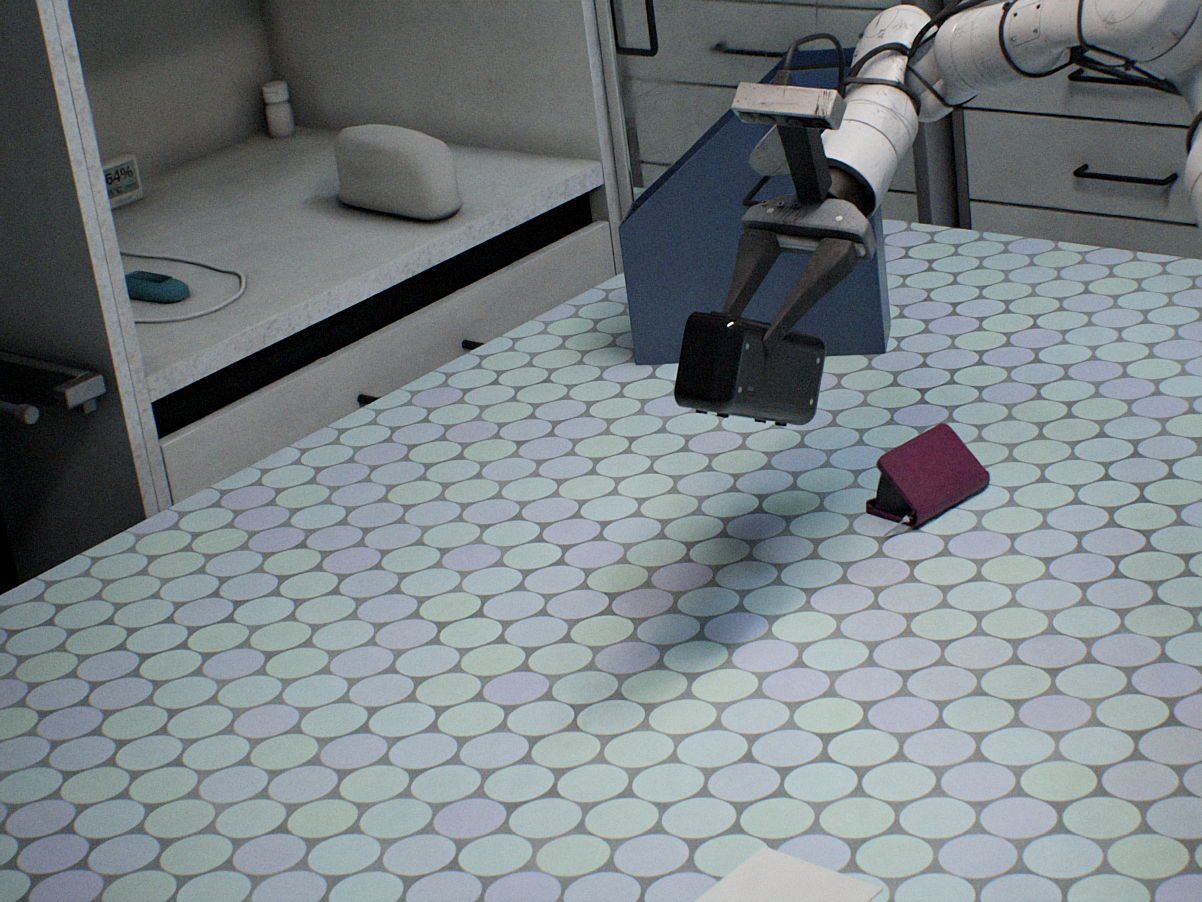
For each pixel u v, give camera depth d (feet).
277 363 9.004
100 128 10.509
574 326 9.257
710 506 7.615
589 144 10.161
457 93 10.537
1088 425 7.845
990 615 6.738
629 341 9.039
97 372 8.352
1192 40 6.089
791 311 6.437
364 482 8.112
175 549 7.792
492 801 6.140
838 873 5.656
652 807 6.025
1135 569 6.889
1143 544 7.026
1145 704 6.202
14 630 7.382
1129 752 6.001
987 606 6.789
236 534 7.844
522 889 5.757
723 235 8.555
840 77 6.820
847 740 6.211
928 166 11.961
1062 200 11.709
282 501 8.046
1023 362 8.400
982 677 6.427
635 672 6.676
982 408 8.074
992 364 8.416
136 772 6.491
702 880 5.703
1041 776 5.947
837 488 7.627
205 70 10.921
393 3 10.583
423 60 10.594
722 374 6.280
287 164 10.675
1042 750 6.057
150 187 10.594
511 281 9.810
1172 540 7.028
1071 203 11.683
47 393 8.430
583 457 8.089
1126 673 6.358
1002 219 11.965
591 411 8.452
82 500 8.698
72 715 6.832
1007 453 7.719
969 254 9.479
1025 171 11.781
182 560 7.708
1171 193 11.323
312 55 11.028
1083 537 7.112
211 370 8.627
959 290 9.125
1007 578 6.930
